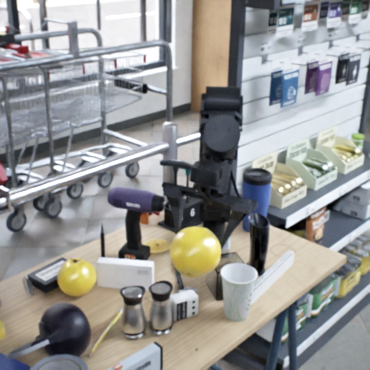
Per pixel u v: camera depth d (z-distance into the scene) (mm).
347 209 2390
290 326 1482
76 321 1064
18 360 1105
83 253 1484
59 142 4410
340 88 2339
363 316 2495
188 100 5408
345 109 2430
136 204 1361
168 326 1172
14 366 1067
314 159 2165
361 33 2358
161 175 3945
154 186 3768
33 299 1292
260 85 1904
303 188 1983
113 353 1128
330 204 2442
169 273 1402
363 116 2556
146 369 1054
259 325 1231
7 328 1195
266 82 1926
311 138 2279
